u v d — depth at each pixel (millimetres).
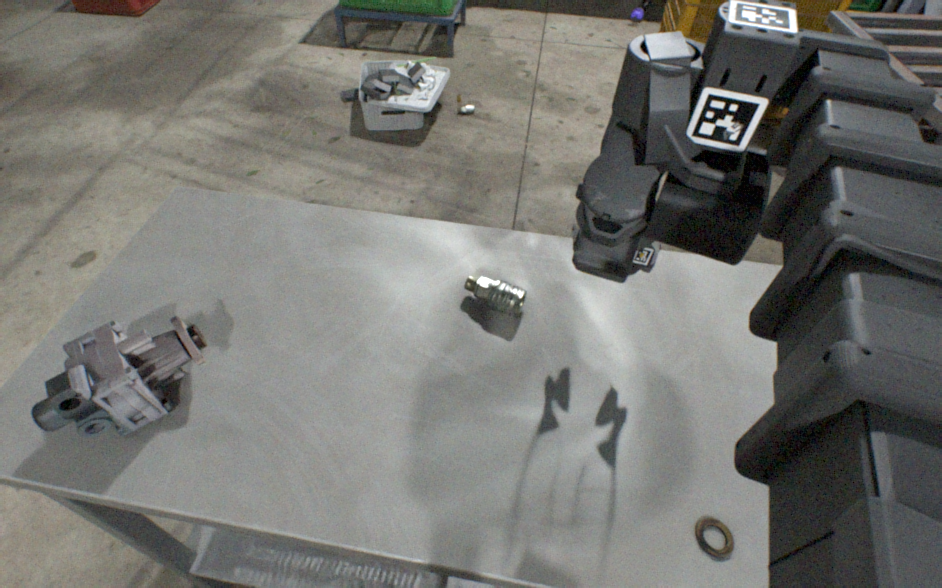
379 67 2417
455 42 2883
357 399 568
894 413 112
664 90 261
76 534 1150
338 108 2384
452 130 2280
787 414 131
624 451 533
